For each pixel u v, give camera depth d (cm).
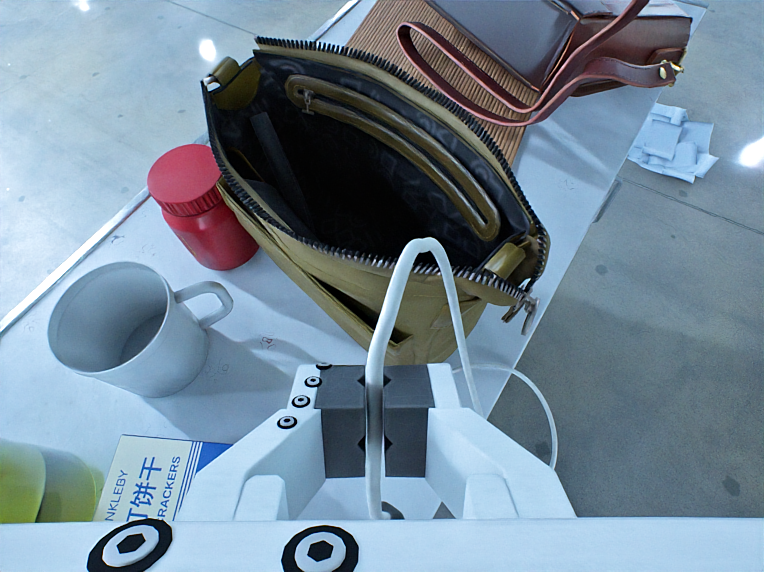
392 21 57.6
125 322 38.0
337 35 57.6
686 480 110.6
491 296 21.0
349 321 30.4
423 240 11.6
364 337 31.0
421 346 27.6
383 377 9.7
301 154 39.1
